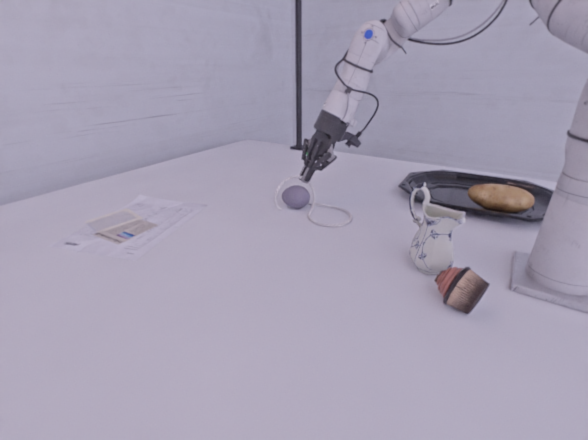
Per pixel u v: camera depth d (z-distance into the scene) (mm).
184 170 1128
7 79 890
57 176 1048
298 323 450
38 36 922
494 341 416
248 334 433
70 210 822
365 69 676
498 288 514
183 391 358
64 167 1058
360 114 1780
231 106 1594
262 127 1825
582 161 422
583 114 419
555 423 321
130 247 647
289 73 1906
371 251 621
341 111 707
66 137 1042
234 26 1488
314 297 500
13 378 376
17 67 902
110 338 430
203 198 884
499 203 744
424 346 410
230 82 1551
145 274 562
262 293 511
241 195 901
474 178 945
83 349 414
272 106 1852
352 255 609
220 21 1418
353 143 789
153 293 515
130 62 1148
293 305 484
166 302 494
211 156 1300
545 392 351
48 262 602
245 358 397
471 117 1483
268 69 1748
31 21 902
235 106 1616
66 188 974
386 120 1711
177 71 1307
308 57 1829
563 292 480
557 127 1322
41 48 934
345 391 355
